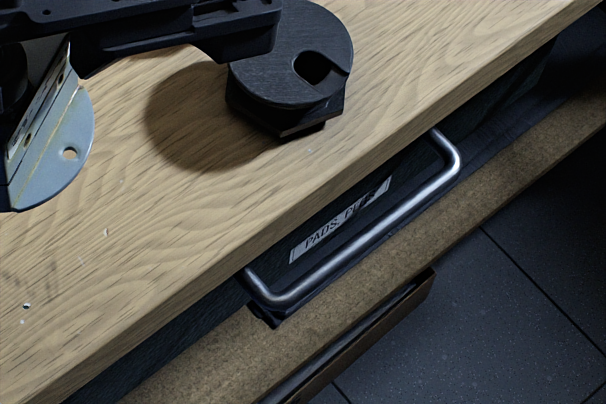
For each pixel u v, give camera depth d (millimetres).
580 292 1626
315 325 1321
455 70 716
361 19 728
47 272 640
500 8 739
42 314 629
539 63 884
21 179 467
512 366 1571
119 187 665
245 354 1300
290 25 676
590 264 1646
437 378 1556
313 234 811
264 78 659
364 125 695
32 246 646
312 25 677
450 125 845
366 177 800
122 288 639
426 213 1393
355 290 1343
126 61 703
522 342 1587
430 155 865
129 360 743
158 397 1271
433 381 1554
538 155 1439
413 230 1382
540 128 1456
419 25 729
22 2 325
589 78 1486
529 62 864
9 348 619
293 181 675
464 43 725
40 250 645
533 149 1442
